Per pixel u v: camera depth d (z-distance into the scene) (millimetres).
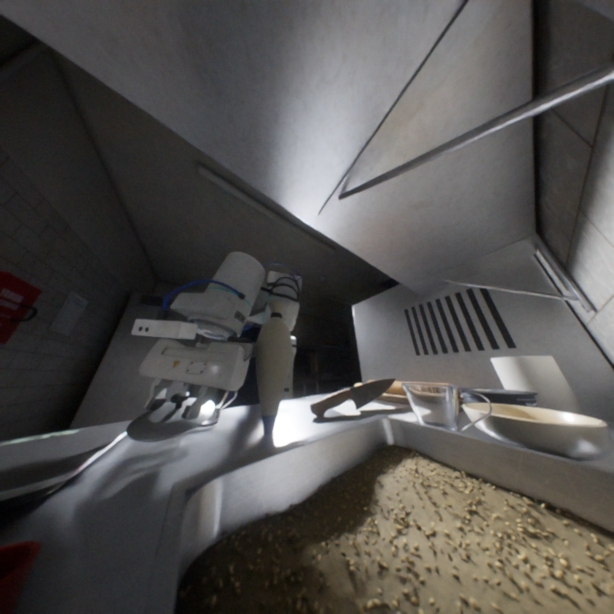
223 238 1843
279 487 113
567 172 201
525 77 177
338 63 162
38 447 218
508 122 112
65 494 157
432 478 127
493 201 294
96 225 1264
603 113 135
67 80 913
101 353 1652
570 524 102
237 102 181
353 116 192
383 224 324
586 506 105
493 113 198
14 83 733
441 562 78
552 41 149
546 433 175
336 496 121
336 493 123
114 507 136
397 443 189
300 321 4082
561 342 409
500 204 300
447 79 174
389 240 364
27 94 778
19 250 850
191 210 1542
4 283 745
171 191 1392
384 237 355
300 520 103
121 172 1277
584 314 361
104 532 115
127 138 1106
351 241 362
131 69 165
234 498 99
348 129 201
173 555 58
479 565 77
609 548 92
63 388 1308
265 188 257
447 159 234
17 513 139
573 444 167
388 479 131
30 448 217
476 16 145
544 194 272
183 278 2573
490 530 97
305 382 2089
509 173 256
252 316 423
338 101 182
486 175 256
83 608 79
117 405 1530
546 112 191
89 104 984
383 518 105
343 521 104
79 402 1524
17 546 84
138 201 1472
